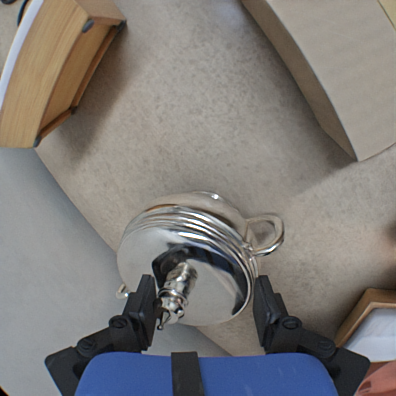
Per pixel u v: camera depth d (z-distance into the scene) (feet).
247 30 0.547
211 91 0.623
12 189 0.668
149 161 0.725
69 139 0.739
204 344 1.026
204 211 0.527
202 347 1.005
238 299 0.533
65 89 0.546
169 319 0.458
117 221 0.831
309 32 0.290
